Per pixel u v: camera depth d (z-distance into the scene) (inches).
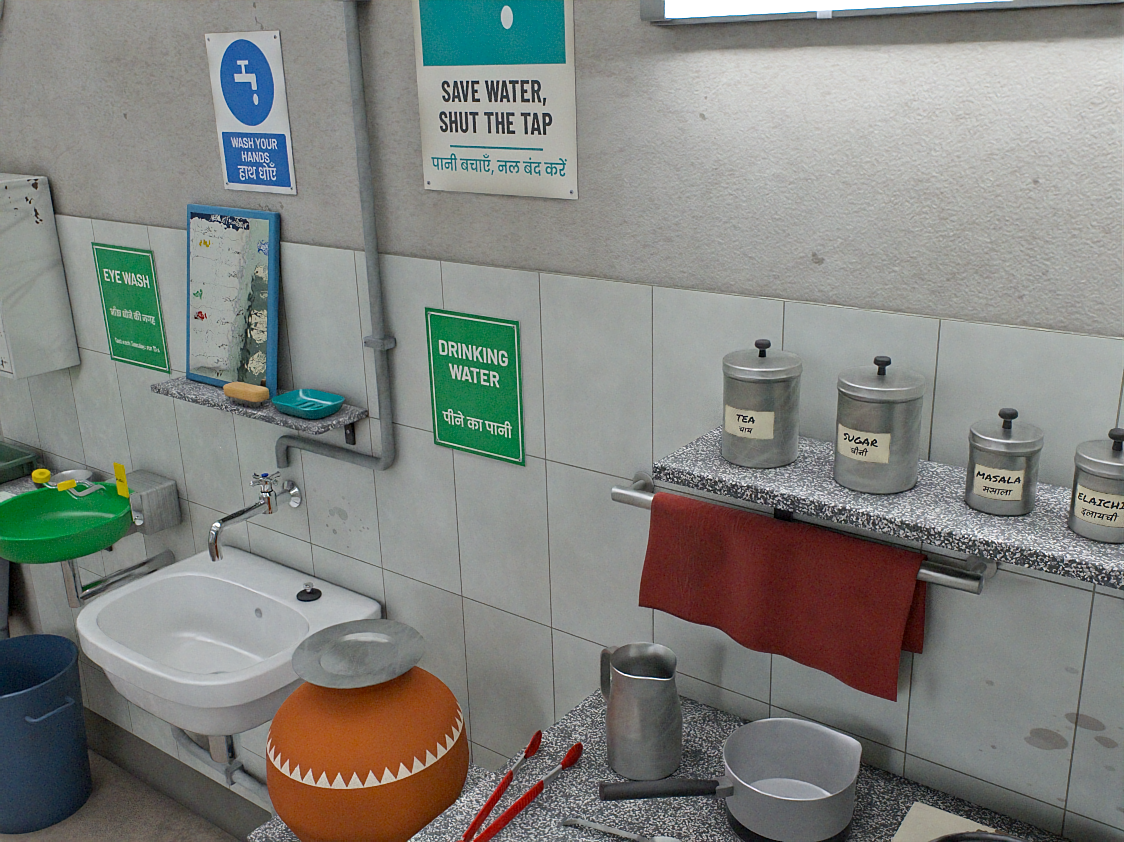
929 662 56.24
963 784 57.00
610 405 64.14
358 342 75.96
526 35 60.93
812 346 55.34
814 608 56.27
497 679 76.80
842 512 48.32
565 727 64.21
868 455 48.93
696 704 66.06
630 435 63.85
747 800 53.31
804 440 56.36
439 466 74.44
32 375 95.80
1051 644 52.14
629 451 64.22
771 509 59.43
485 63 63.16
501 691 76.89
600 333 63.15
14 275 93.10
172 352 90.03
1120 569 41.95
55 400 103.95
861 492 49.67
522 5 60.56
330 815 62.36
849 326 53.86
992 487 46.57
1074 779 53.31
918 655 56.51
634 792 52.59
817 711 61.23
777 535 56.25
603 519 66.87
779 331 56.22
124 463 99.51
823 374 55.39
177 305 87.78
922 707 57.20
